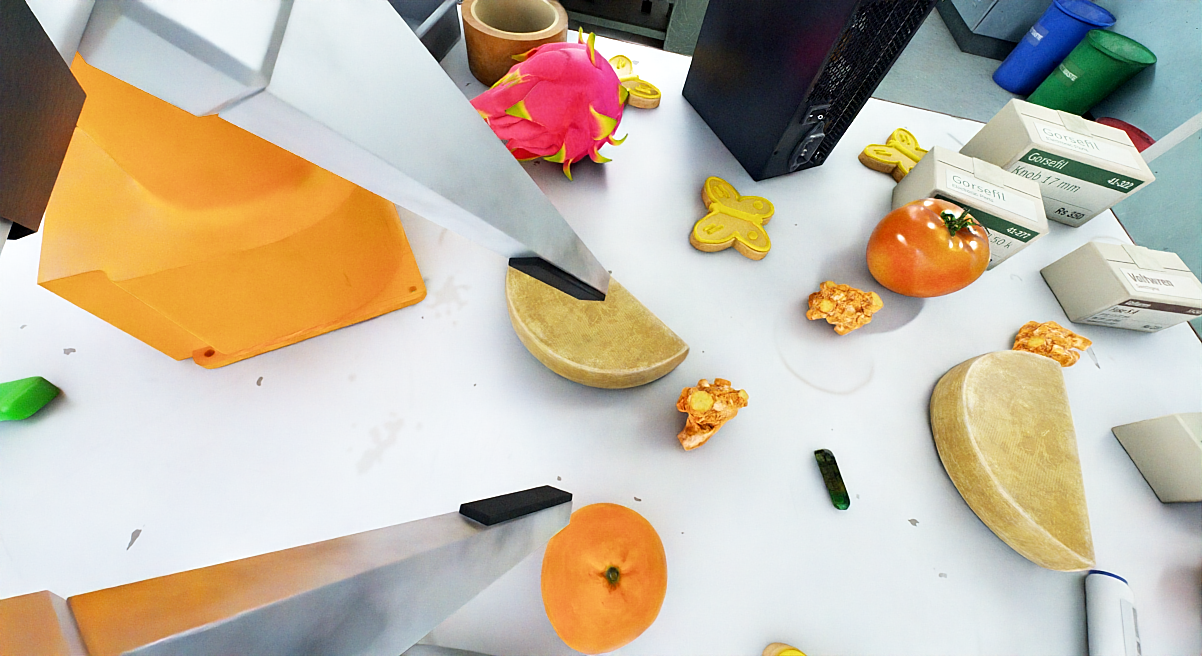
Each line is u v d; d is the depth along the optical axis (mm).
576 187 342
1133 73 1754
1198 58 1671
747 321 295
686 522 223
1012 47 2345
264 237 191
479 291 280
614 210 334
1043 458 236
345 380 238
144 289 179
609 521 180
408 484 215
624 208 337
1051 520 218
